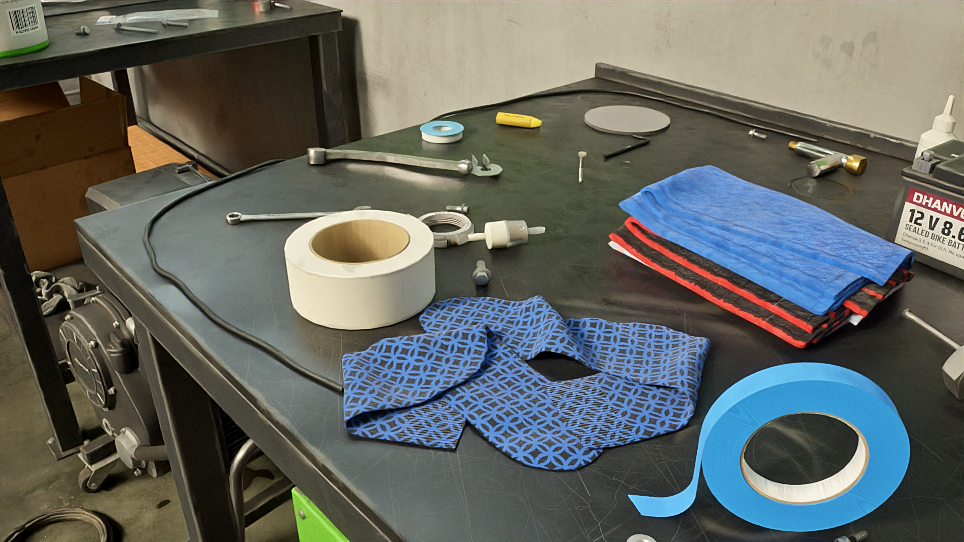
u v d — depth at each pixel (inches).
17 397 73.98
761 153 37.91
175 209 32.14
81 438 67.79
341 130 74.55
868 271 23.73
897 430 15.51
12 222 57.67
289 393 21.53
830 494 16.65
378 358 22.49
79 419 71.24
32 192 75.66
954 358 21.00
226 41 63.46
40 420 71.07
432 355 22.48
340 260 27.16
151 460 50.29
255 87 90.79
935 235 27.32
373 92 72.91
